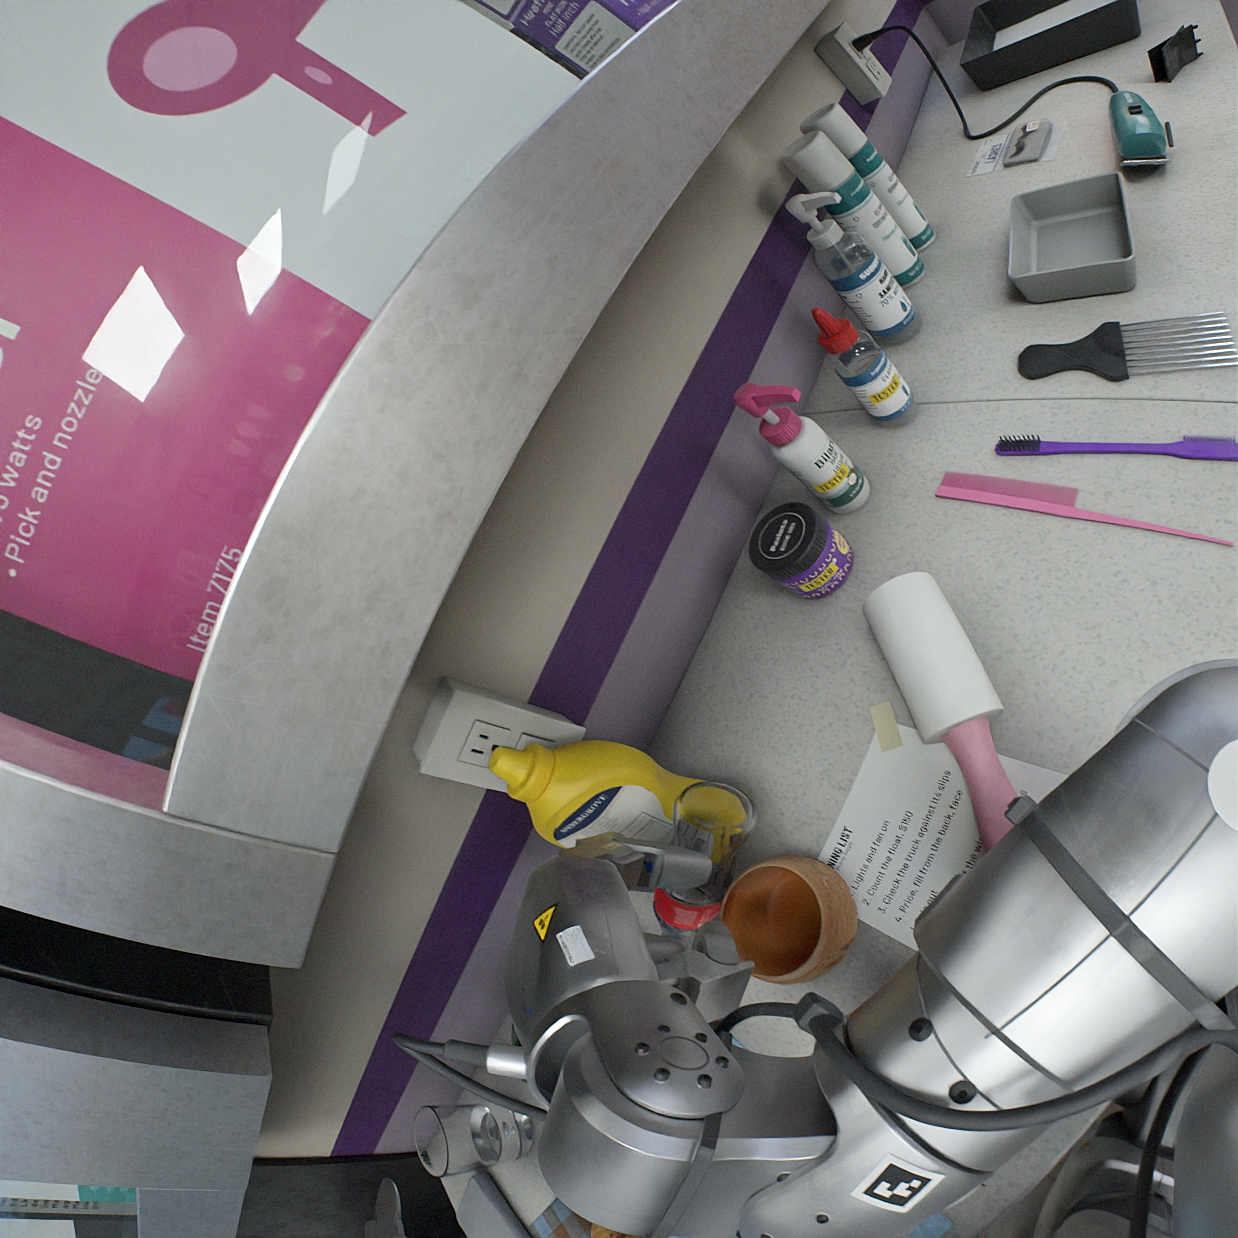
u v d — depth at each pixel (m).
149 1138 0.071
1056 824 0.086
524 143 0.073
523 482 0.386
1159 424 0.232
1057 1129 0.147
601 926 0.170
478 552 0.382
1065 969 0.068
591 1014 0.128
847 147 0.358
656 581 0.469
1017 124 0.365
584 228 0.084
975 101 0.429
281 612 0.076
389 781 0.385
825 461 0.376
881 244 0.409
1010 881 0.087
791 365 0.493
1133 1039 0.055
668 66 0.079
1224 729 0.066
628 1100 0.096
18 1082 0.053
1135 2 0.197
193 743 0.072
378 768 0.378
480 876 0.447
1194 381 0.212
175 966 0.102
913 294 0.439
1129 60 0.242
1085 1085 0.056
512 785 0.333
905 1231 0.064
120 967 0.090
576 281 0.087
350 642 0.083
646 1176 0.080
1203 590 0.197
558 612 0.427
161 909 0.072
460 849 0.430
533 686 0.431
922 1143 0.069
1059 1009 0.065
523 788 0.322
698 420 0.451
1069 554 0.270
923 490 0.374
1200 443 0.205
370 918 0.399
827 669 0.391
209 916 0.077
